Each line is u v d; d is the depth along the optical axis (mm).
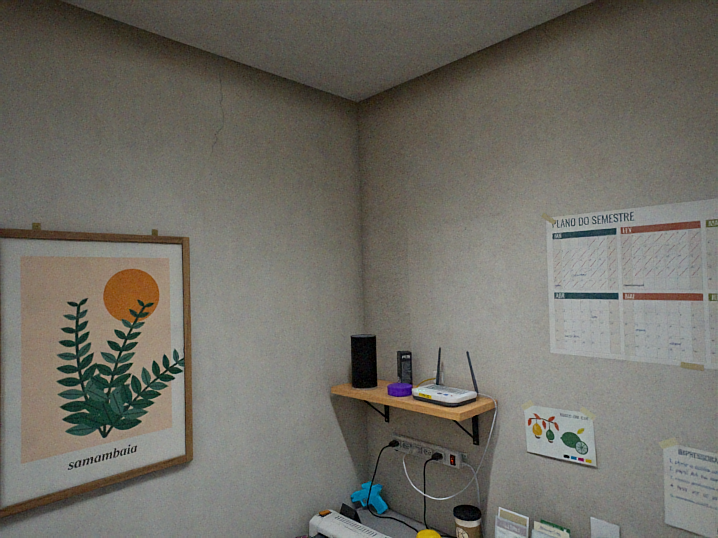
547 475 1517
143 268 1445
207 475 1574
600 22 1402
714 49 1215
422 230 1863
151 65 1502
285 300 1812
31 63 1287
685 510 1260
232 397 1645
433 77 1824
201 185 1597
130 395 1407
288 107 1858
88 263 1345
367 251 2078
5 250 1219
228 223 1660
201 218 1592
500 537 1562
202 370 1574
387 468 2000
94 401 1342
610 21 1384
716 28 1213
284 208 1825
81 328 1327
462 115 1732
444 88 1788
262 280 1745
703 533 1235
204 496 1565
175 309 1507
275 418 1761
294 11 1377
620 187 1363
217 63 1657
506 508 1617
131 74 1459
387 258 1995
